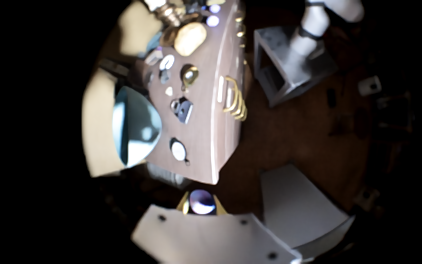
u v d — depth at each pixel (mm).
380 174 486
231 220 56
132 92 98
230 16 215
